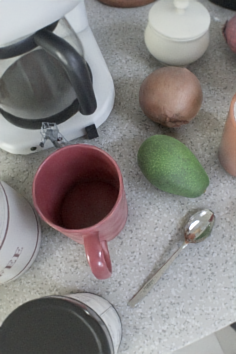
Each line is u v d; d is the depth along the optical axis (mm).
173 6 345
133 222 338
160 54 369
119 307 308
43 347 186
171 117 325
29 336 189
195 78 322
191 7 344
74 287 319
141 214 341
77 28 391
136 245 329
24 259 302
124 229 337
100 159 285
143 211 342
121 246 330
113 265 324
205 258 319
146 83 326
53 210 310
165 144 302
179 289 310
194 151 361
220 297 303
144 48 421
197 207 338
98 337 185
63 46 235
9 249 260
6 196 259
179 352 1068
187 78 313
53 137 286
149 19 350
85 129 351
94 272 254
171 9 343
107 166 292
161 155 299
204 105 382
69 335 187
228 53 409
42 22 204
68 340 186
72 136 361
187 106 317
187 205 340
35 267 329
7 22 190
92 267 250
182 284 311
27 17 193
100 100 360
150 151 305
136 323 302
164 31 340
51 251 334
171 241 328
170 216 337
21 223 280
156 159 300
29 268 329
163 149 300
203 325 295
